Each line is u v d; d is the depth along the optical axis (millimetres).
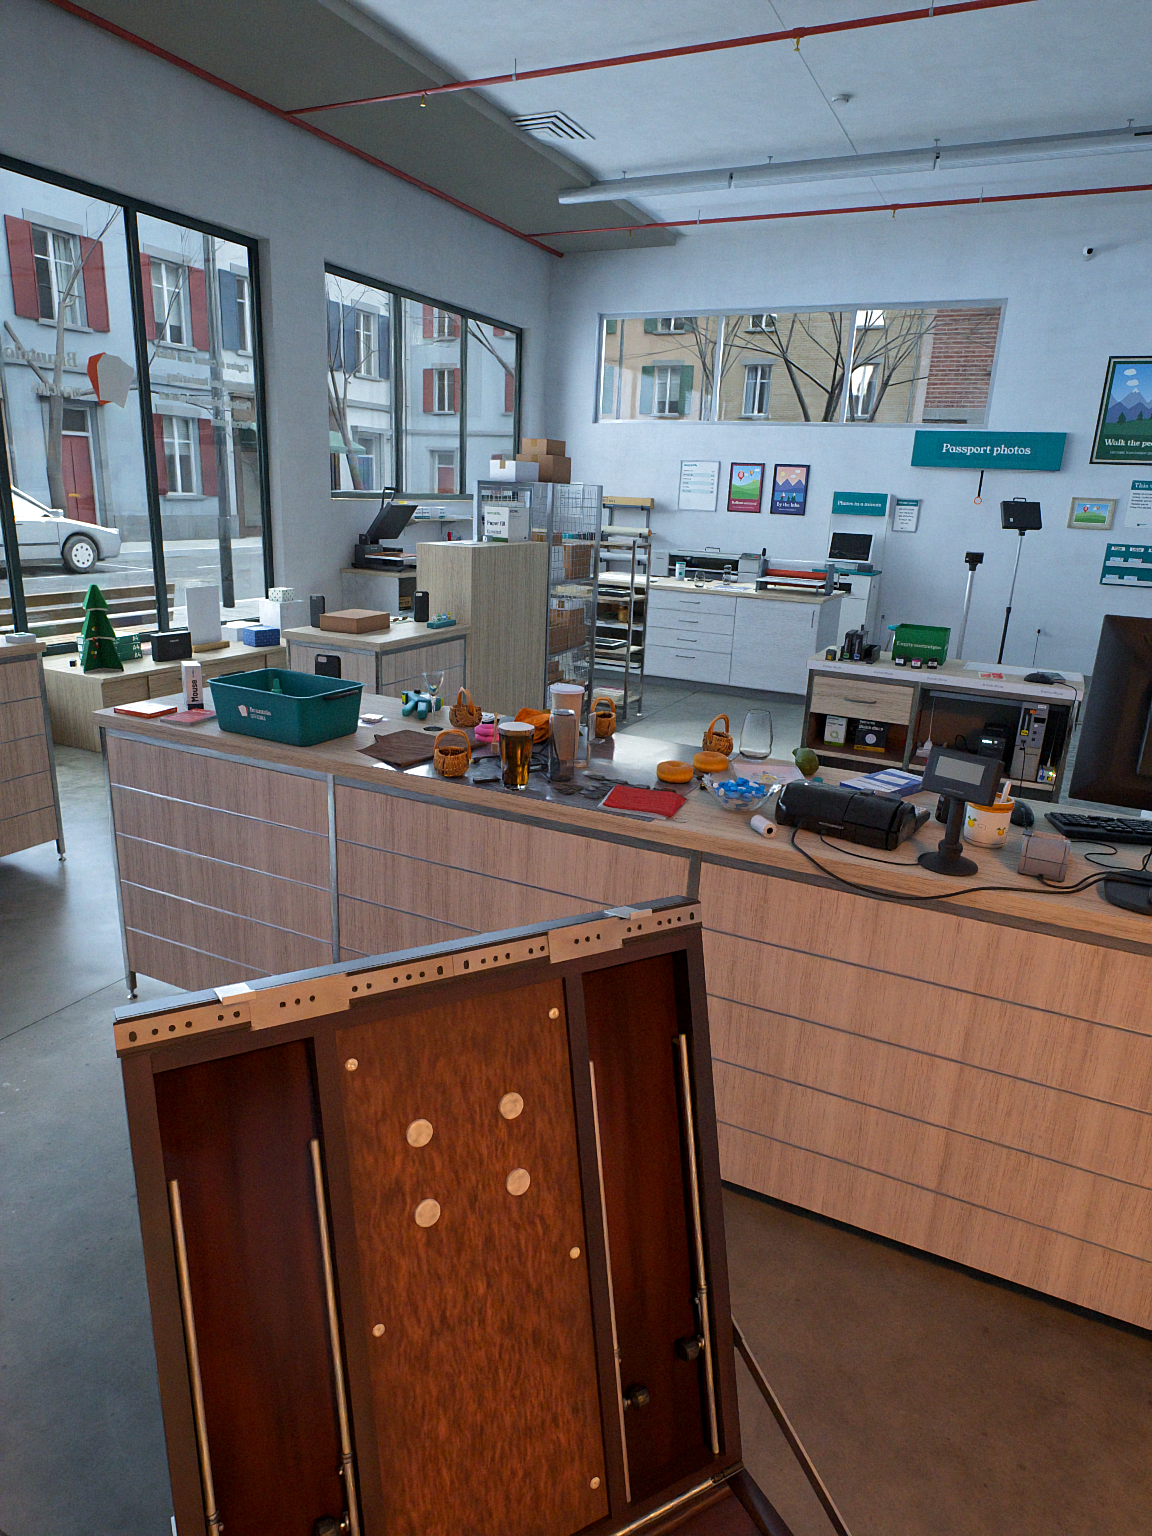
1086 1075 1814
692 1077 729
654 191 7913
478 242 9355
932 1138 1982
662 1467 735
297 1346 602
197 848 2766
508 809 2235
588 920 682
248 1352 587
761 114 6681
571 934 670
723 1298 739
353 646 4574
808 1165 2127
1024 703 3960
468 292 9343
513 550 5481
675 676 8270
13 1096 2581
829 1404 1809
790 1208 2303
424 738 2671
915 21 5293
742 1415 1780
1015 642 9480
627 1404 704
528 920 2305
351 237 7782
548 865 2241
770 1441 1733
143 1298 1972
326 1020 587
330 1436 613
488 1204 647
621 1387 719
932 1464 1705
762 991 2073
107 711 2818
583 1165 677
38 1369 1807
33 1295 1967
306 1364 605
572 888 2227
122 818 2882
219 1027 558
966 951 1857
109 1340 1874
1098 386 8669
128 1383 1788
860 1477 1677
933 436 9291
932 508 9519
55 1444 1670
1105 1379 1887
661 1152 733
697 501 10536
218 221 6611
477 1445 646
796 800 2074
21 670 3818
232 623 7108
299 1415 603
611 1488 692
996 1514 1625
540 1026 664
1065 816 2186
